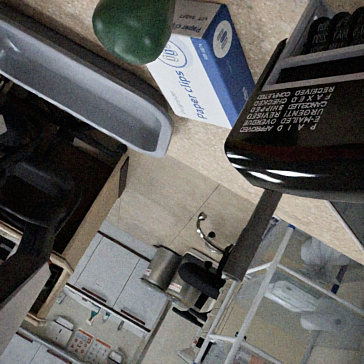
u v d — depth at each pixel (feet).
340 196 0.486
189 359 14.552
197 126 1.194
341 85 0.501
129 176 11.924
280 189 0.549
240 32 0.804
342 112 0.478
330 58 0.557
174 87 0.916
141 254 18.800
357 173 0.443
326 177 0.471
